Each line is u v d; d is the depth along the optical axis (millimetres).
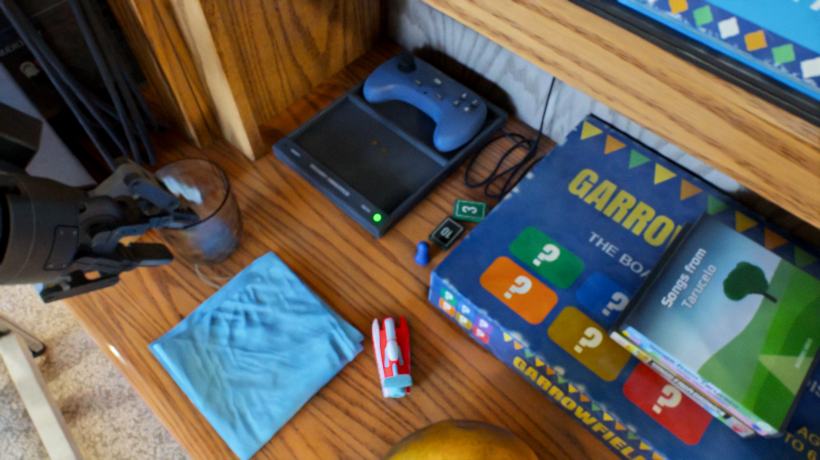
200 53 527
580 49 223
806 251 504
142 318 532
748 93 190
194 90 585
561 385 452
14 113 403
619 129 584
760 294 435
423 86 657
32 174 516
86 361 1245
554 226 514
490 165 642
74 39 537
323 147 639
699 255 453
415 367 511
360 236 587
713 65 193
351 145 642
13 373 1089
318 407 490
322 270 564
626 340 433
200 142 636
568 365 442
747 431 402
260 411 481
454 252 496
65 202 363
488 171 638
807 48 168
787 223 517
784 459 407
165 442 1155
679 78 201
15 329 1151
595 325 461
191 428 478
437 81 658
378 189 608
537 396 499
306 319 530
